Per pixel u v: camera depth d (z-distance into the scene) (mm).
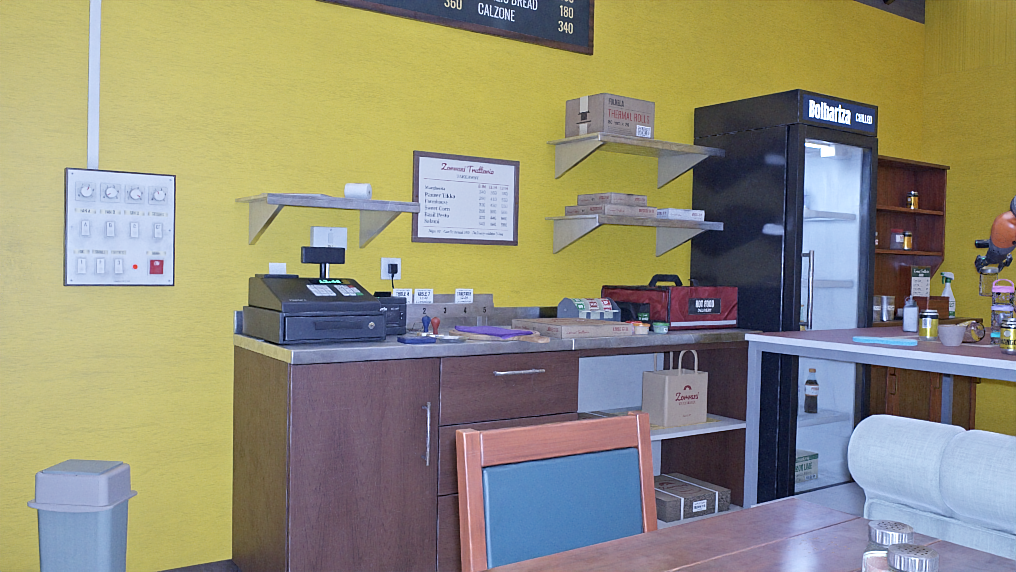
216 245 2880
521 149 3581
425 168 3309
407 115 3273
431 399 2695
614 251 3893
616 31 3857
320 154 3079
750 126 3821
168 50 2770
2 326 2528
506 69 3524
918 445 1428
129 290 2728
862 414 3945
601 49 3810
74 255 2591
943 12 5195
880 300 4433
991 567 1176
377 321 2723
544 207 3659
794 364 3638
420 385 2671
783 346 3168
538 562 1168
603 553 1210
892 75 5112
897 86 5145
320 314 2626
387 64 3217
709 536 1295
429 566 2711
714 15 4216
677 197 4110
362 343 2669
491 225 3491
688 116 4135
